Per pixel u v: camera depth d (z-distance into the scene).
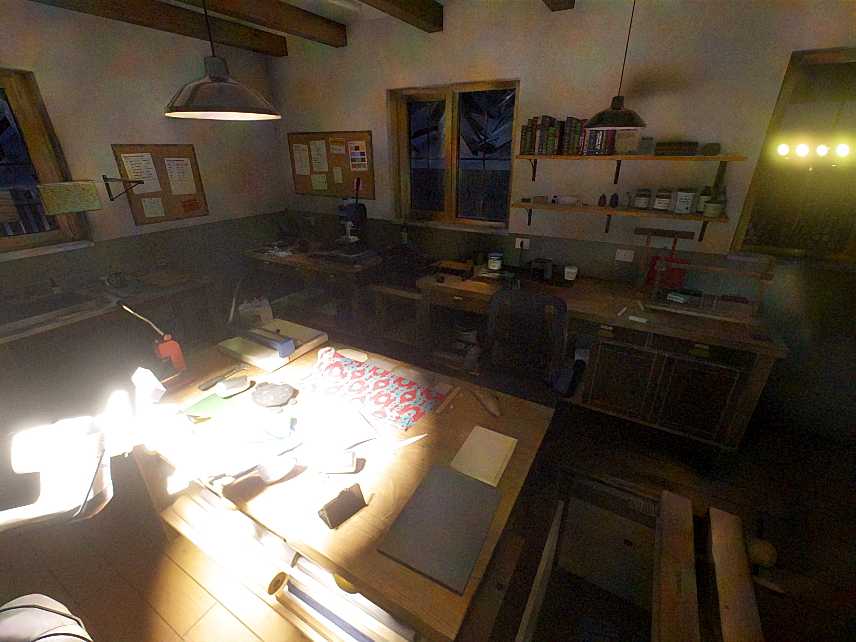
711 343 2.067
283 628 1.591
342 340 3.966
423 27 2.807
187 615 1.637
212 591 1.725
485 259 3.388
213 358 1.893
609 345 2.389
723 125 2.295
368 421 1.453
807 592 1.711
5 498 2.189
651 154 2.522
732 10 2.112
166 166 3.240
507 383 2.391
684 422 2.331
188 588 1.738
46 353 2.818
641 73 2.402
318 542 1.009
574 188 2.826
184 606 1.669
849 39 1.943
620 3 2.336
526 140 2.690
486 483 1.183
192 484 2.012
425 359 3.206
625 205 2.606
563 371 2.182
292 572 1.417
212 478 1.185
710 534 1.138
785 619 1.614
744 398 2.116
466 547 0.982
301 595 1.414
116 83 2.857
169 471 2.367
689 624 0.915
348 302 3.799
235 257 3.964
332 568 0.981
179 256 3.486
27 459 0.697
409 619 0.870
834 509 2.101
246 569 1.543
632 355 2.347
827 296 2.330
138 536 1.971
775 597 1.693
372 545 1.000
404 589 0.900
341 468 1.192
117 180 2.639
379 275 3.474
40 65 2.505
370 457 1.284
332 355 1.684
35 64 2.485
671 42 2.282
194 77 3.301
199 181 3.494
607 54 2.454
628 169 2.615
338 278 3.463
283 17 2.772
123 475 2.340
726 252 2.504
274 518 1.074
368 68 3.312
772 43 2.080
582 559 1.567
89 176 2.829
